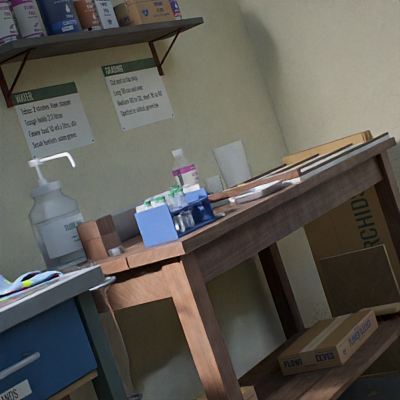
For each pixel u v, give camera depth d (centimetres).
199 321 201.4
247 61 369.6
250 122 360.2
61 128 271.4
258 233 231.4
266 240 233.7
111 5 291.0
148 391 275.2
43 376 148.2
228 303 319.3
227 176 337.8
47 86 271.0
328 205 265.5
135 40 302.3
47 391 148.1
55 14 262.8
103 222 222.0
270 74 375.5
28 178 255.9
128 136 296.3
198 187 250.0
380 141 297.4
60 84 275.6
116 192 284.9
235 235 222.8
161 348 284.7
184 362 292.1
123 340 271.6
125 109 298.2
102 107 289.2
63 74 278.0
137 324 278.3
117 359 267.6
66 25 263.5
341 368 268.8
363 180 288.5
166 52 315.6
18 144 255.9
